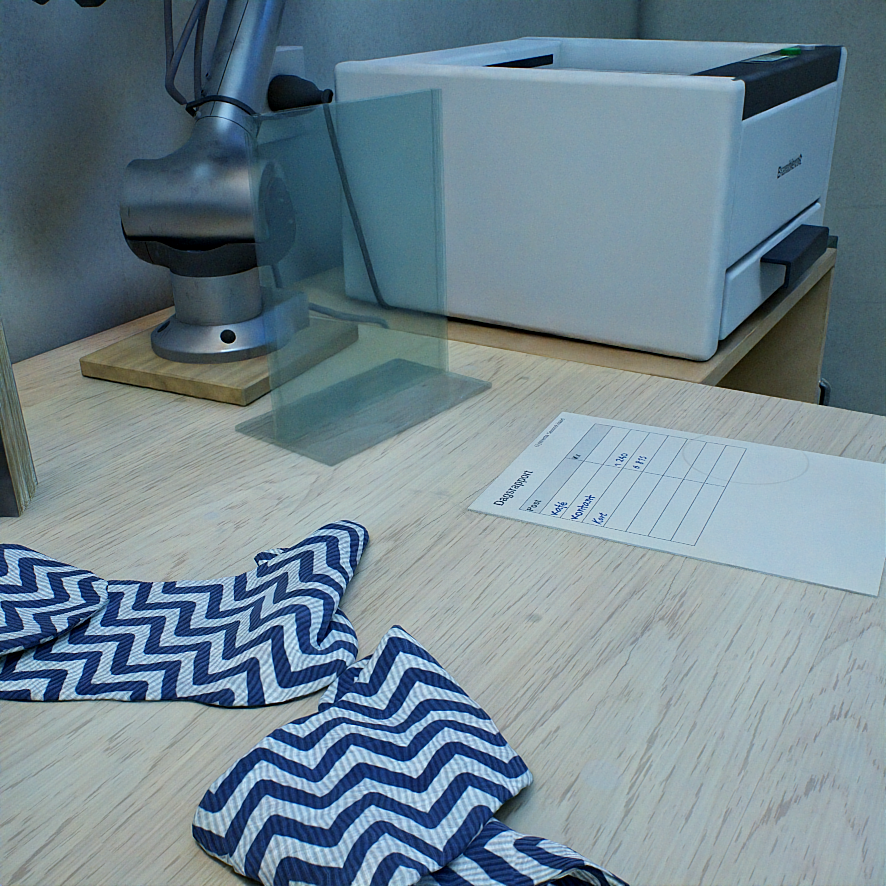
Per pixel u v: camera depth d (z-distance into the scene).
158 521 0.561
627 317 0.834
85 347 0.831
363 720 0.393
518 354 0.790
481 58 0.993
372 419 0.682
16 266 0.791
